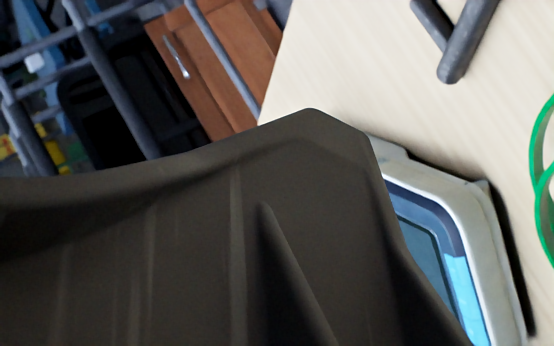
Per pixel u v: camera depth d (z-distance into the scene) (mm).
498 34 374
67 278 99
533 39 355
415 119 470
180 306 106
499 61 382
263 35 2456
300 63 566
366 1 458
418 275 130
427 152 474
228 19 2476
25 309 93
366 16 466
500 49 377
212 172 123
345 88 526
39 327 92
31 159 2504
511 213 428
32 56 4530
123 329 99
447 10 399
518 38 363
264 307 113
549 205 374
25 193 86
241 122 2398
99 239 105
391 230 139
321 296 122
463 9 368
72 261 101
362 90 508
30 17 4332
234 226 121
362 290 128
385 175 462
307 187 136
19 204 85
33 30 4404
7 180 86
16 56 2392
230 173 127
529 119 382
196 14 2277
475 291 428
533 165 363
